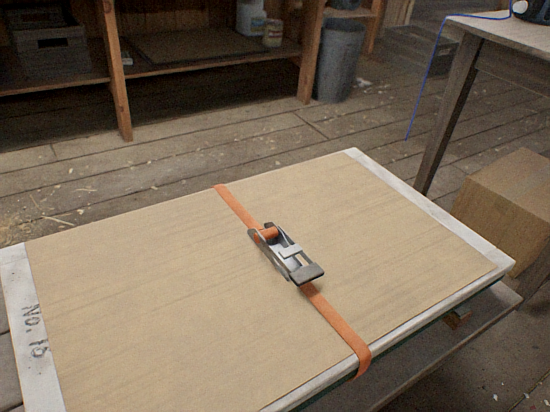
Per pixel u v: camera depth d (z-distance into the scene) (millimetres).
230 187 977
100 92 2304
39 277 719
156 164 1799
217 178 1757
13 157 1743
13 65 1809
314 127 2206
